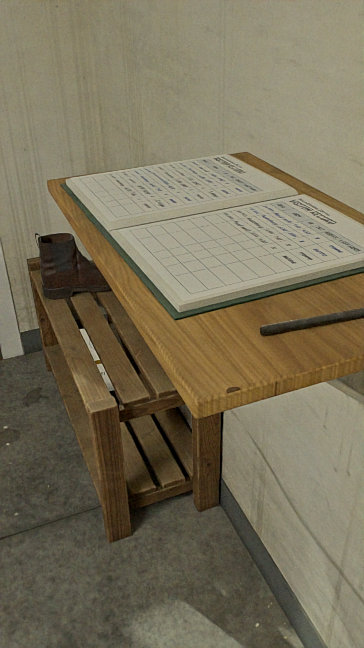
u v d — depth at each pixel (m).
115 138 1.815
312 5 0.775
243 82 0.992
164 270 0.612
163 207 0.769
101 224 0.749
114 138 1.826
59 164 1.963
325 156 0.822
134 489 1.531
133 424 1.746
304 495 1.125
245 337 0.523
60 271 1.730
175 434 1.705
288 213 0.740
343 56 0.740
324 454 1.015
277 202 0.774
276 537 1.305
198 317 0.554
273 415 1.177
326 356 0.495
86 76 1.859
